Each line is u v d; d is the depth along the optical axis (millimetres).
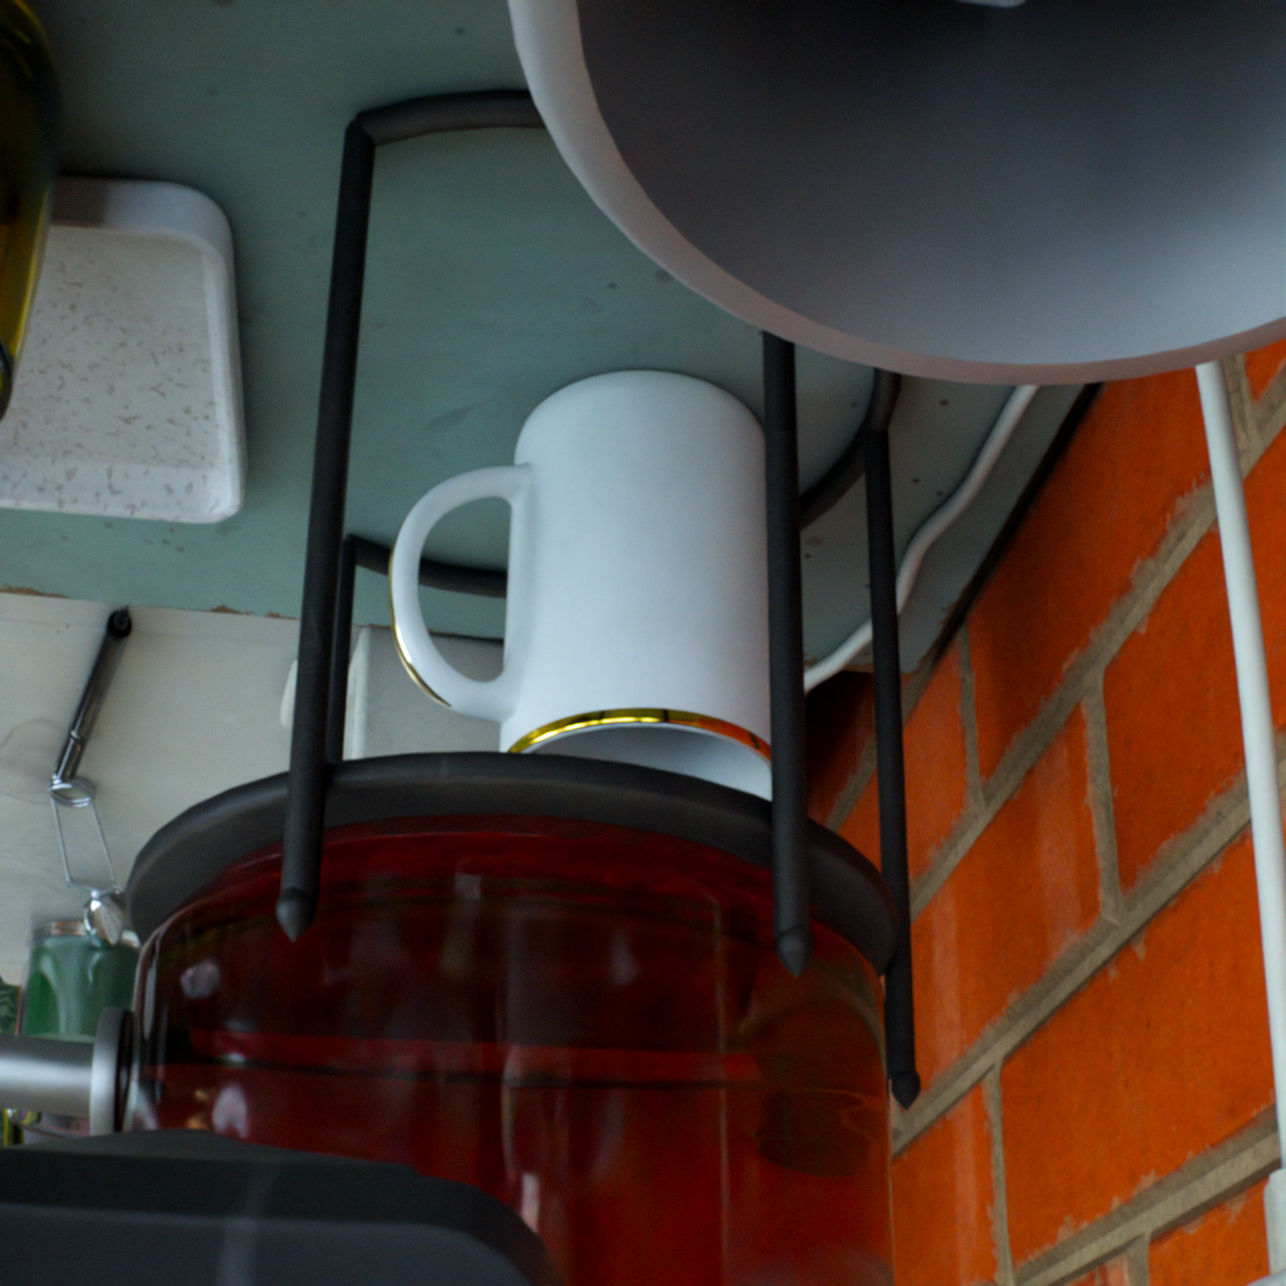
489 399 532
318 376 522
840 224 269
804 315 260
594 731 554
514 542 525
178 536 595
